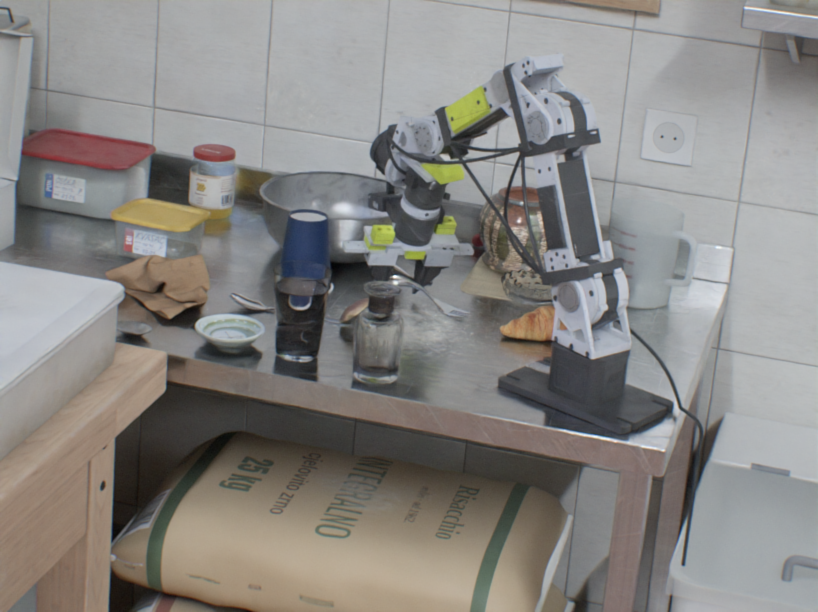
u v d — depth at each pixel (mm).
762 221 3024
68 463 2255
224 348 2601
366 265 2976
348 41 3126
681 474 3109
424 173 2704
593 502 3238
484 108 2571
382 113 3145
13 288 2406
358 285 2887
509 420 2458
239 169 3217
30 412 2224
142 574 2803
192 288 2752
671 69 2995
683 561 2555
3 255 2873
